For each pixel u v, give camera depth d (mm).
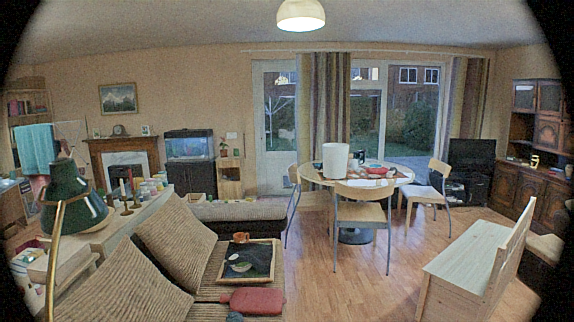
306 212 3455
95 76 3468
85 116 3493
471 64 3403
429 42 3384
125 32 2595
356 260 2357
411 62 3693
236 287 1392
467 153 3281
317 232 2907
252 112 3668
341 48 3504
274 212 1923
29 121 3355
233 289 1371
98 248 1229
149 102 3588
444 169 2744
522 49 3016
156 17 2248
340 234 2816
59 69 3413
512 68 3262
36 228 2938
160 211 1478
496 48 3390
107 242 1273
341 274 2165
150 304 952
